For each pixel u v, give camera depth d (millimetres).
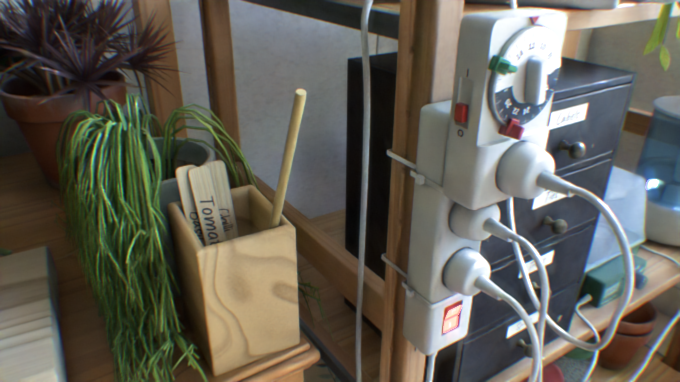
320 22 1041
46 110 611
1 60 649
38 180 720
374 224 673
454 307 453
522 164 337
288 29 1009
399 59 409
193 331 444
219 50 757
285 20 998
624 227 888
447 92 402
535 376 414
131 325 407
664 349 1429
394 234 476
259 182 776
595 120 563
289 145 329
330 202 1242
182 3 883
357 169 674
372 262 700
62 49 563
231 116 808
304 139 1130
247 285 385
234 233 438
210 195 421
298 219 677
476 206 356
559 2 455
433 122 379
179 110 441
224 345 397
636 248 857
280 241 384
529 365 687
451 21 376
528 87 330
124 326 404
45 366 355
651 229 945
